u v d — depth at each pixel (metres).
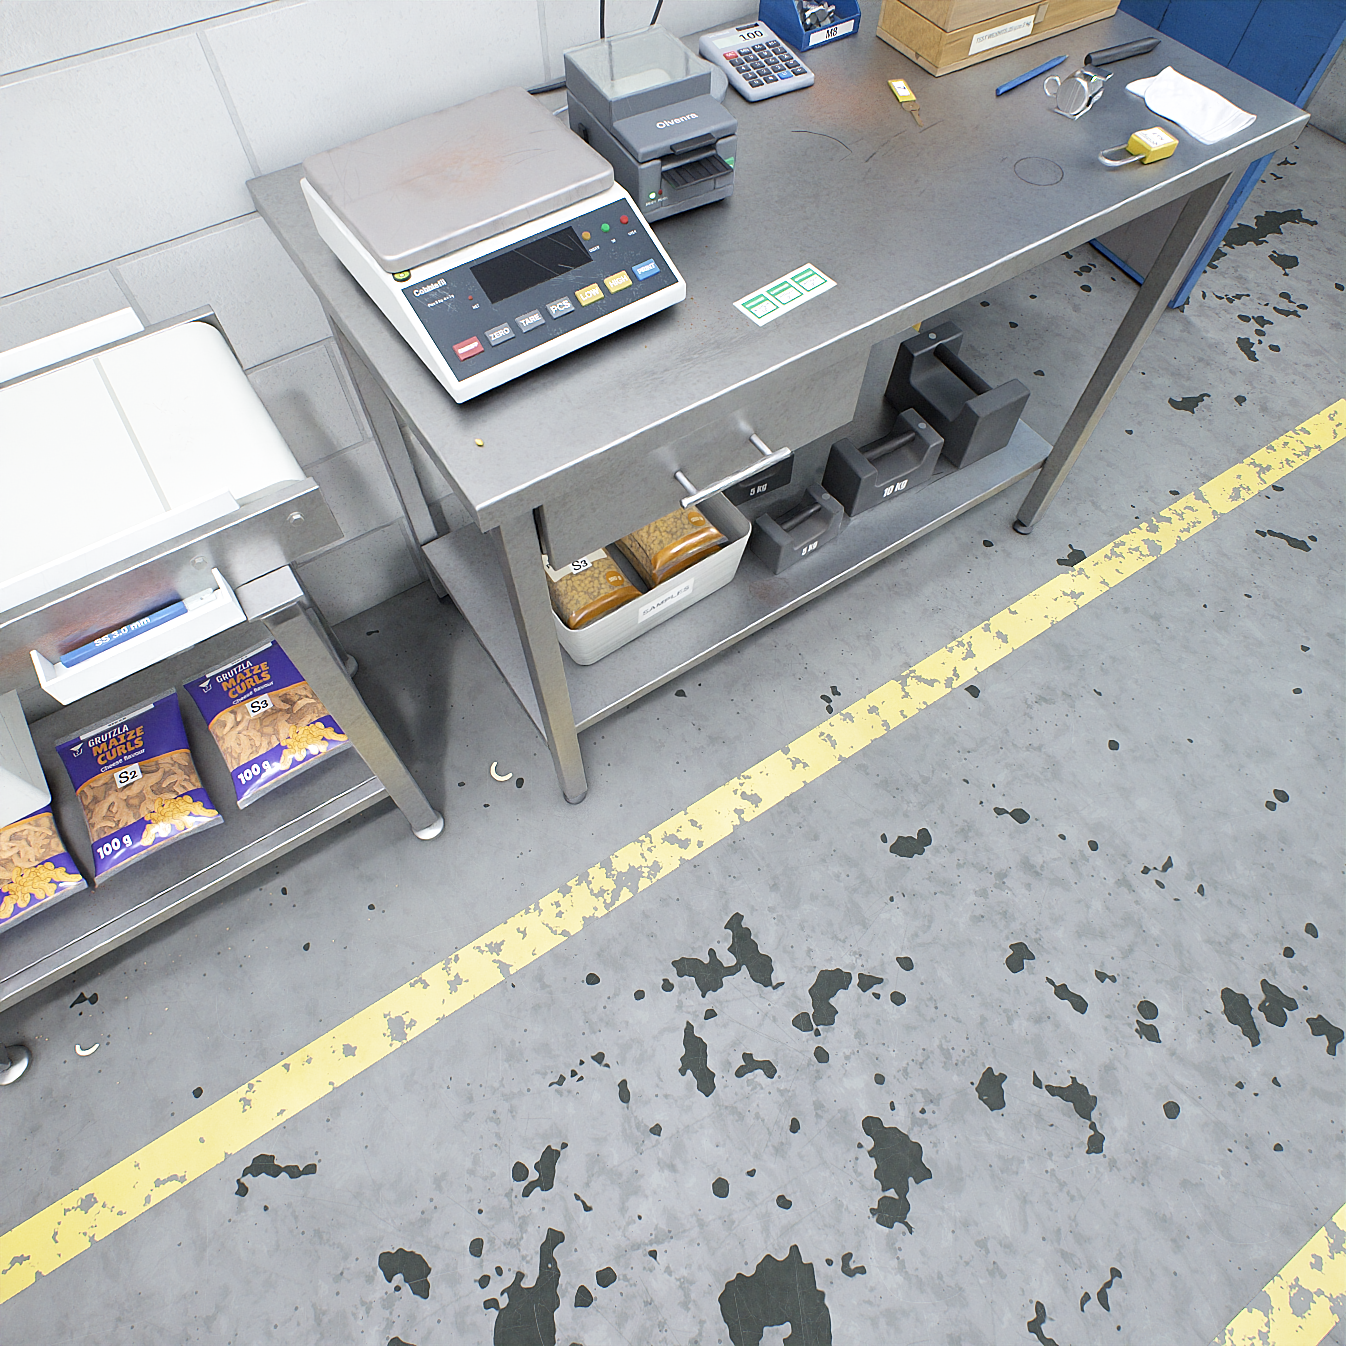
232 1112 1.302
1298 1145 1.290
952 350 1.686
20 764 0.864
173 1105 1.307
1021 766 1.589
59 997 1.382
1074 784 1.572
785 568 1.549
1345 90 2.522
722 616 1.507
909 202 1.018
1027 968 1.413
